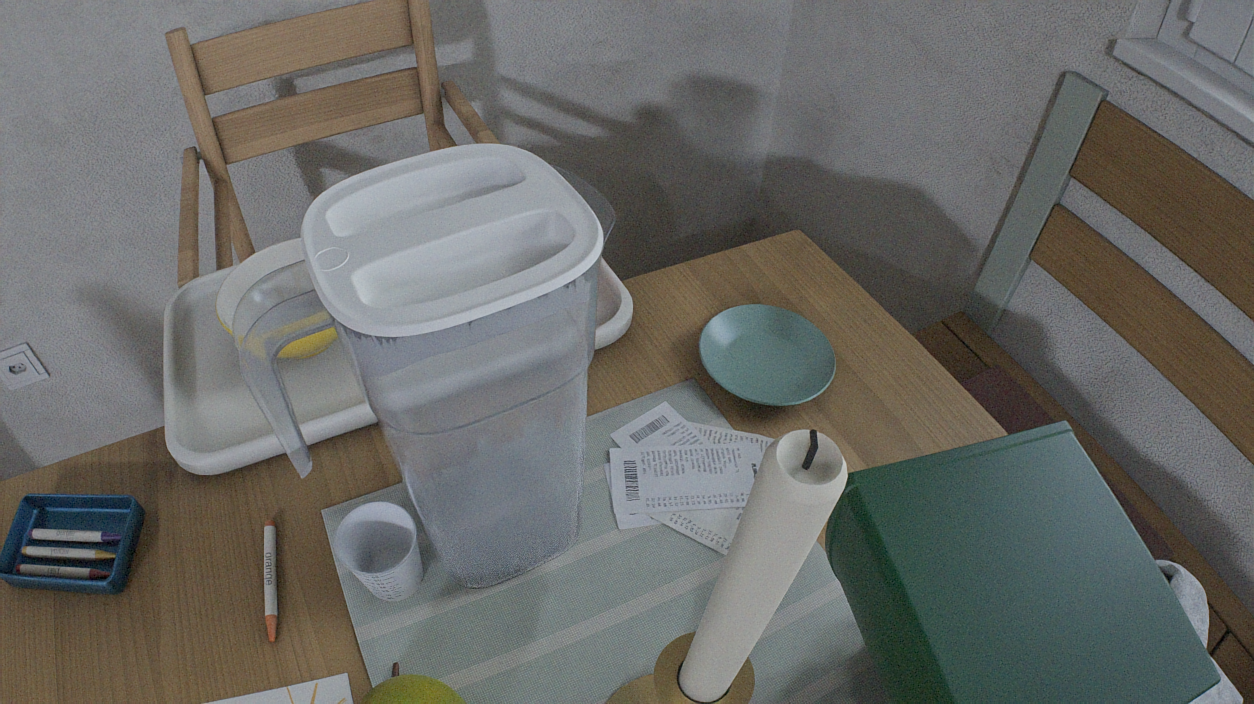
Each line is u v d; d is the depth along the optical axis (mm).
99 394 1092
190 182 716
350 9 761
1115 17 687
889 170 1167
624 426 526
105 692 349
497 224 291
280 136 820
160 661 371
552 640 406
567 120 1203
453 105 859
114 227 922
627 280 649
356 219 312
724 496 482
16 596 384
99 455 480
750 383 558
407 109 883
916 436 527
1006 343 1038
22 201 811
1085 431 894
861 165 1229
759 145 1459
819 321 618
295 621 403
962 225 1053
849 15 1116
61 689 344
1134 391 830
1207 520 748
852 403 550
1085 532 288
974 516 296
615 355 581
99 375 1069
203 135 751
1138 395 825
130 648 374
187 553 429
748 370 568
